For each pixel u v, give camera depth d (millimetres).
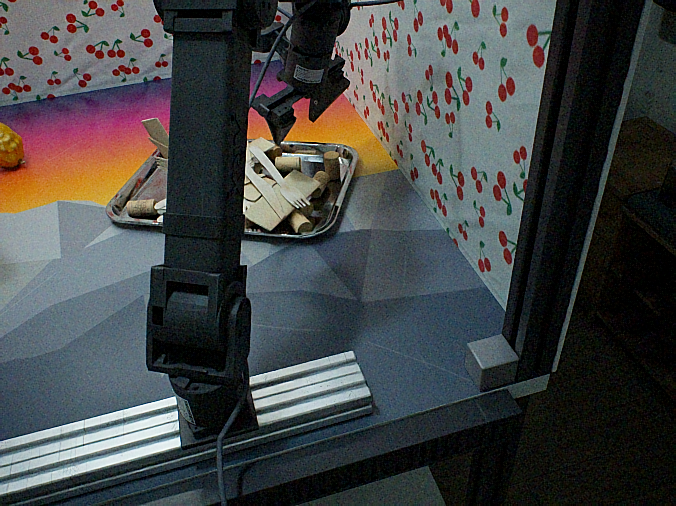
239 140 484
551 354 588
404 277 736
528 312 543
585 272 1663
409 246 783
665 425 1426
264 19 465
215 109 458
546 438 1419
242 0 444
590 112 432
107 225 862
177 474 543
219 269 475
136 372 641
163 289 479
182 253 478
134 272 774
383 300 706
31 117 1171
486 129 627
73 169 997
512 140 580
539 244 497
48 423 595
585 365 1583
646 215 1363
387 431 569
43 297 746
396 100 879
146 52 1242
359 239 801
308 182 853
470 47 621
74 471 517
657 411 1458
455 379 609
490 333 655
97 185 952
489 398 592
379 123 985
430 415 581
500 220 643
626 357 1595
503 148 601
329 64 778
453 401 588
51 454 533
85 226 863
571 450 1390
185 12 461
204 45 454
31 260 807
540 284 518
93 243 830
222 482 491
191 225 471
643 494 1296
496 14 557
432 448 578
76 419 597
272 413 553
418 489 1094
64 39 1183
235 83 464
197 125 463
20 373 649
